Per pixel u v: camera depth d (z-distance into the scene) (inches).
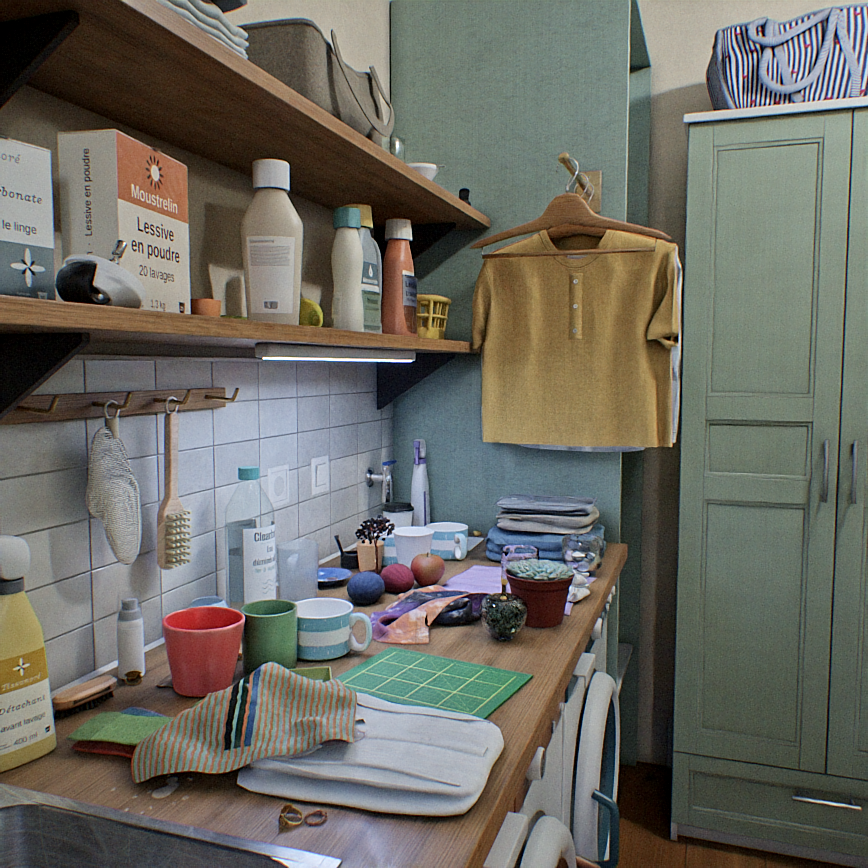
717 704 86.35
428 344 64.61
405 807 31.00
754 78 83.40
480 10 79.84
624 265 70.49
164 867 29.80
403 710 38.31
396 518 77.06
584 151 77.55
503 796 32.96
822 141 78.89
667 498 103.73
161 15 32.96
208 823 30.53
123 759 35.50
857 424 79.65
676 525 103.61
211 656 41.75
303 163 55.20
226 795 32.53
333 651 47.43
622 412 71.96
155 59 36.53
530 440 74.24
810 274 80.24
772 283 81.45
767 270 81.51
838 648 81.77
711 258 83.06
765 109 79.82
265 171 46.94
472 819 30.82
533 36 78.32
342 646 47.84
